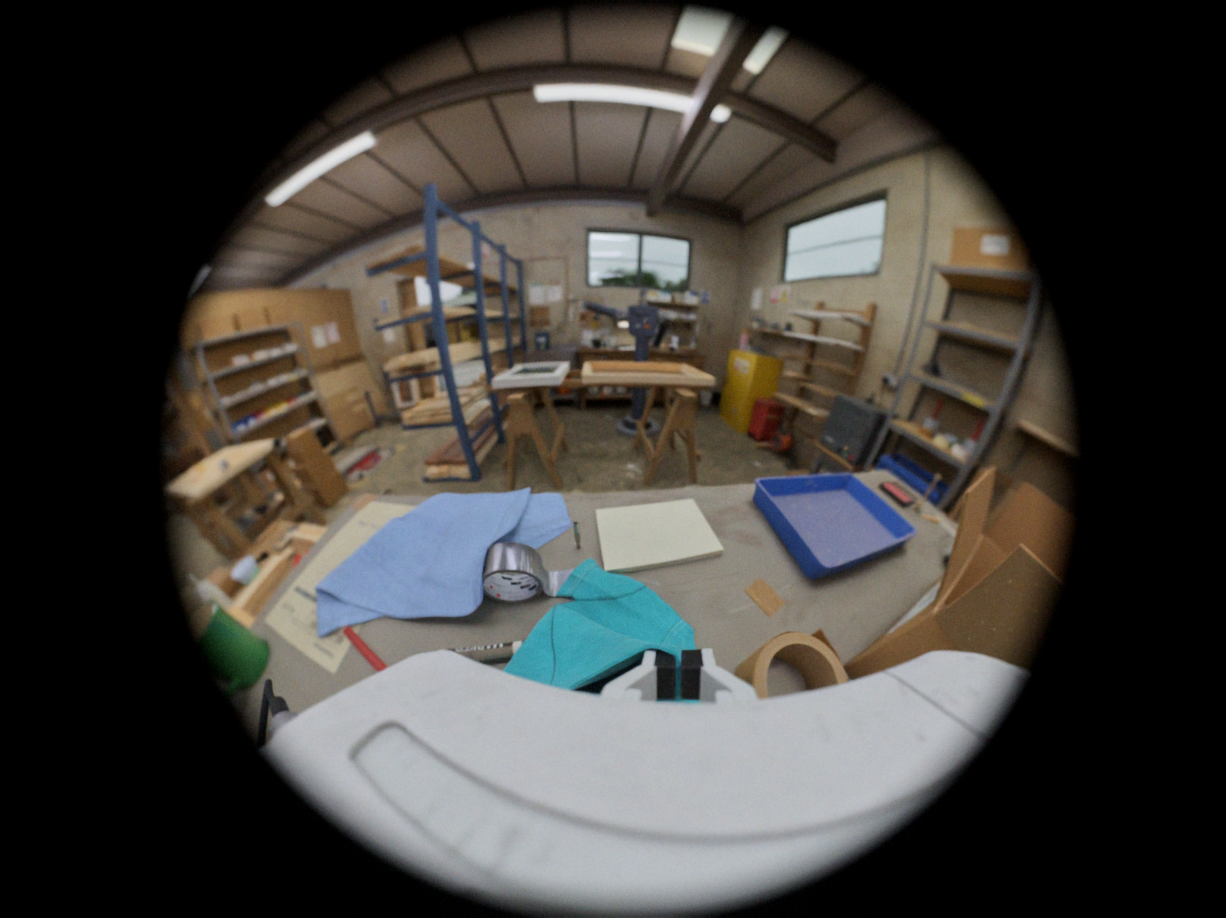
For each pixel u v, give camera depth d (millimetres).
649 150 1447
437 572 227
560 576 279
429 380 3414
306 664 102
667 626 223
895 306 981
